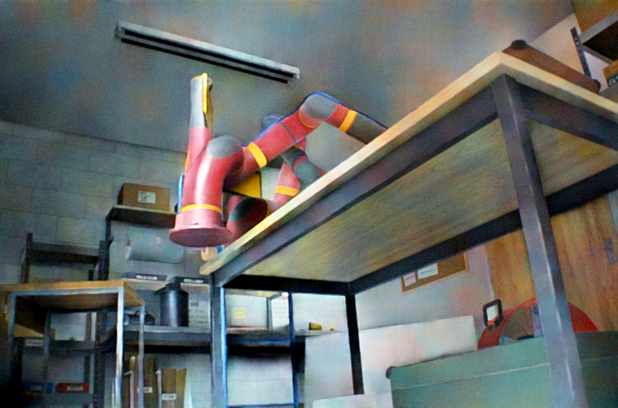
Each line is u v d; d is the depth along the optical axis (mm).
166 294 3754
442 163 1355
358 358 2325
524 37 3658
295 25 3420
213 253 4372
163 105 4155
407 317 4466
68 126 4312
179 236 1808
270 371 4588
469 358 1174
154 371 3518
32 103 3961
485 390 1122
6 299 2678
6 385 2516
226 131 4600
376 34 3555
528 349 1041
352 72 3940
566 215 3325
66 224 4137
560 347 827
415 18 3427
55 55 3477
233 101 4183
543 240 885
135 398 3412
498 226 1760
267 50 3636
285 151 2370
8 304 2656
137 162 4620
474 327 3587
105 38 3376
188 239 1842
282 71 3764
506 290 3652
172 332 3595
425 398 1278
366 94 4224
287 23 3397
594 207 3163
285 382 4622
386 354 3603
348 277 2366
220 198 1872
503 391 1080
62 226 4116
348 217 1668
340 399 1606
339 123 2066
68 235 4117
